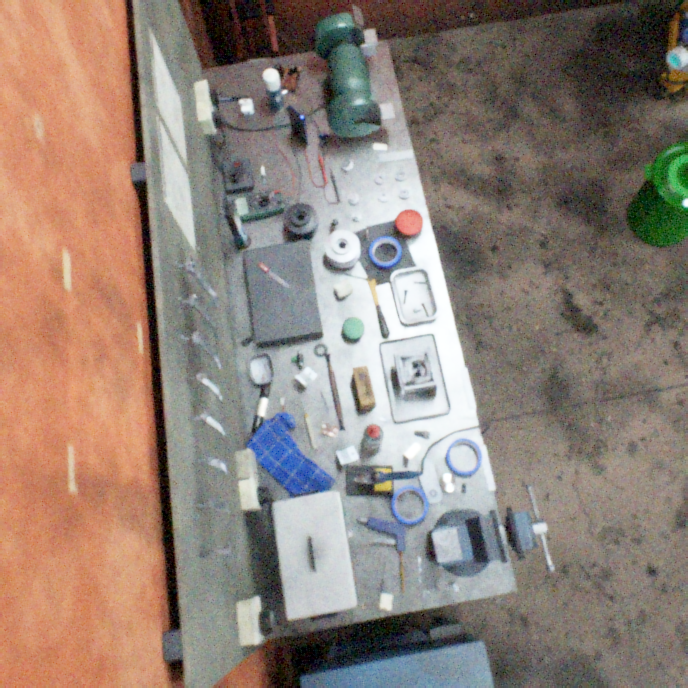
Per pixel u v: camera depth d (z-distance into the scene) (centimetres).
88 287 106.6
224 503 146.8
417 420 207.8
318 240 229.7
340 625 188.6
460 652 186.8
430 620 269.1
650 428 293.3
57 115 106.0
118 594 97.3
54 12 112.9
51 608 76.9
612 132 345.2
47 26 108.4
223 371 188.5
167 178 157.8
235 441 188.4
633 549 276.5
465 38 367.8
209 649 123.7
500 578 191.9
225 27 339.3
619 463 288.5
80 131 115.7
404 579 192.3
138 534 110.0
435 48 365.9
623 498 283.5
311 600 173.4
